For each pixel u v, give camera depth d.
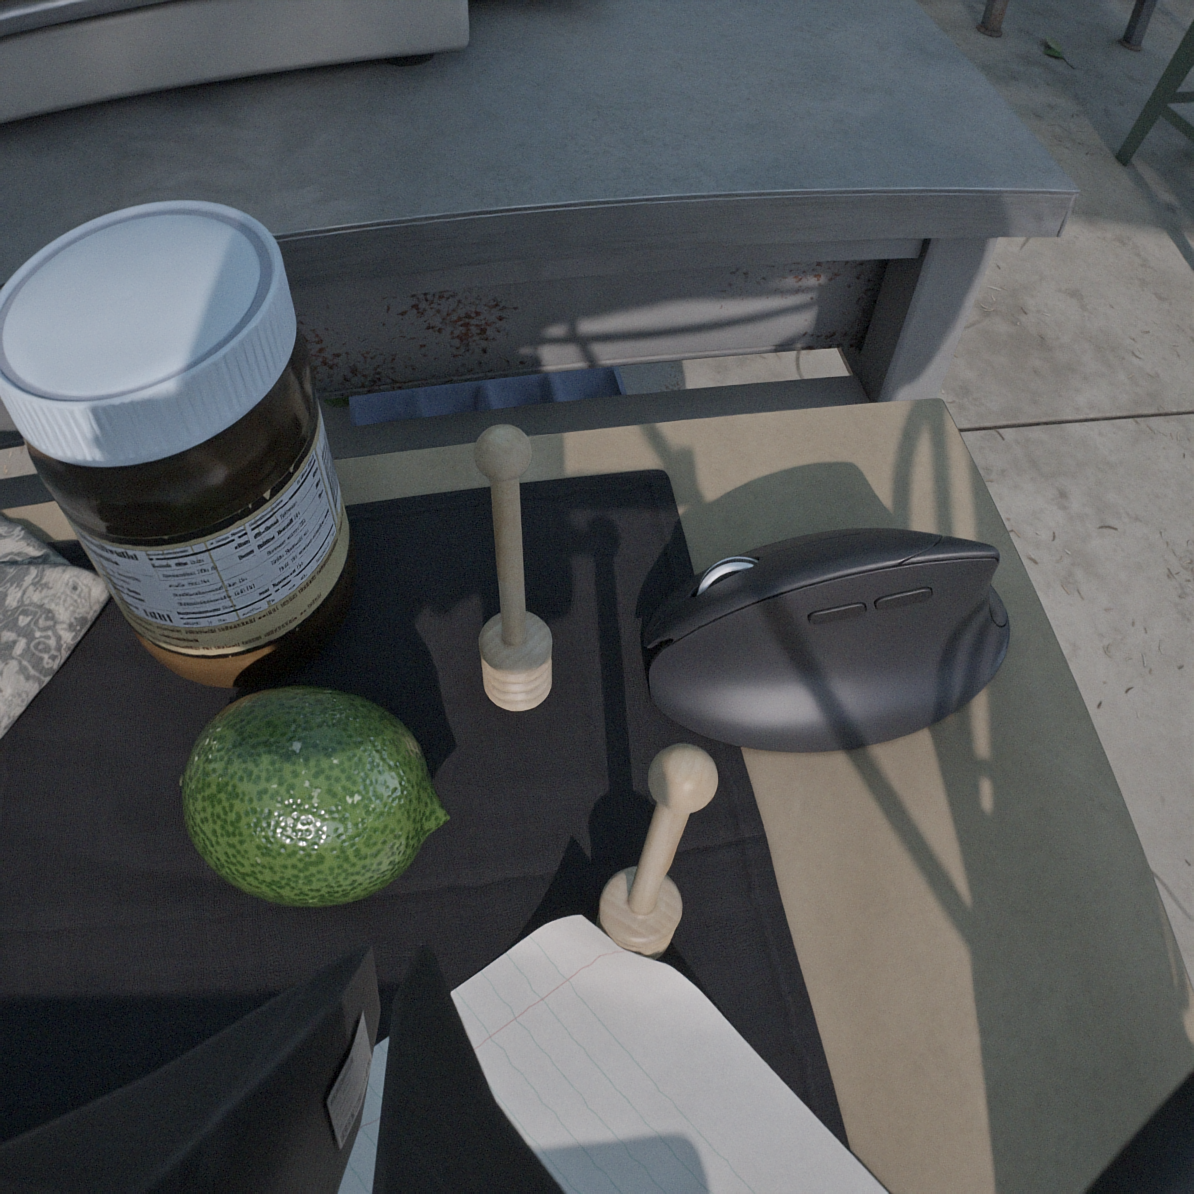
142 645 0.309
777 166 0.431
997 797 0.289
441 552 0.332
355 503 0.344
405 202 0.408
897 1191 0.228
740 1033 0.250
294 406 0.231
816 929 0.267
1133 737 1.184
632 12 0.517
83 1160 0.067
